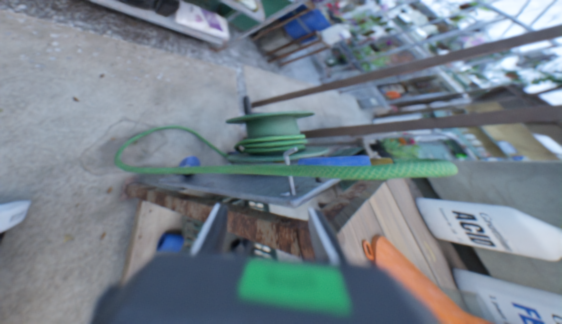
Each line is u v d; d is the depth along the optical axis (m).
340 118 2.608
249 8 1.112
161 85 1.003
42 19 0.800
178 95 1.040
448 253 0.410
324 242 0.088
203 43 1.463
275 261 0.067
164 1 1.098
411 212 0.396
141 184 0.646
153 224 0.525
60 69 0.740
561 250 0.310
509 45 0.617
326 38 1.691
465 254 0.467
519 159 2.670
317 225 0.101
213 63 1.405
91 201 0.599
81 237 0.546
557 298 0.290
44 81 0.686
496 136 2.857
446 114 3.327
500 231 0.345
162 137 0.857
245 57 1.785
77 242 0.536
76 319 0.470
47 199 0.543
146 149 0.786
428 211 0.417
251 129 0.604
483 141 3.041
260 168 0.289
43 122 0.626
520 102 3.488
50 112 0.651
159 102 0.942
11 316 0.420
